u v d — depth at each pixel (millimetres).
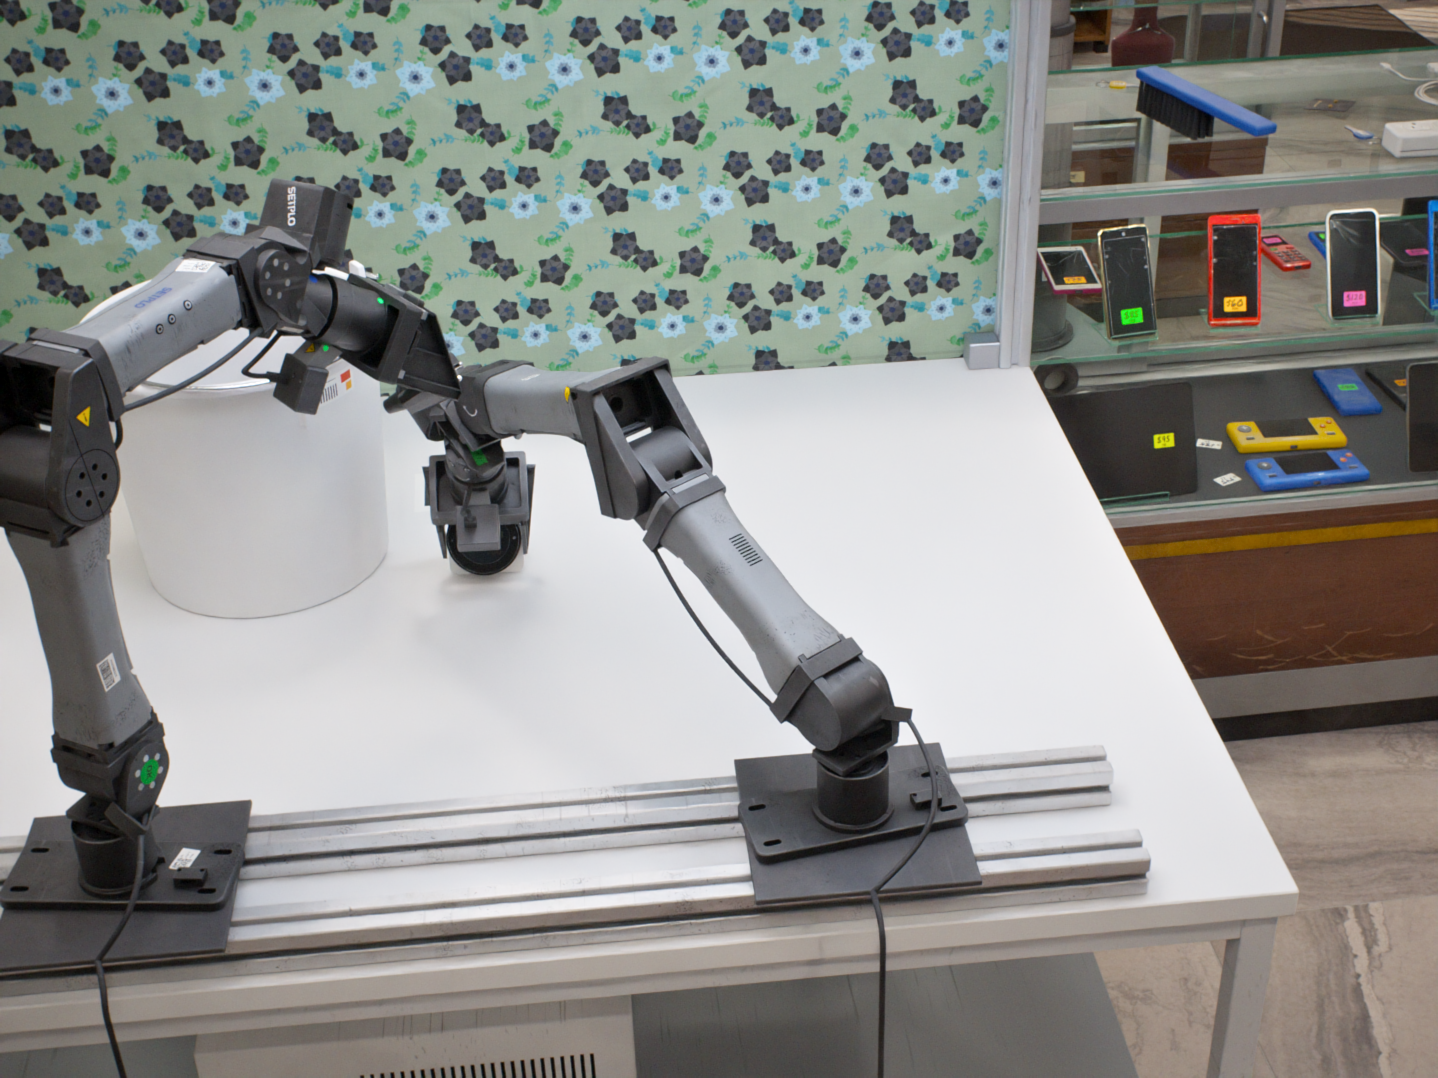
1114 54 4354
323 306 1626
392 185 2283
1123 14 6349
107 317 1439
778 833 1605
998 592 2012
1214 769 1753
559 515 2167
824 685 1555
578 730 1824
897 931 1588
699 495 1627
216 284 1497
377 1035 1889
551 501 2194
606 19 2206
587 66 2233
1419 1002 2536
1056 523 2128
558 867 1658
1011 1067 2157
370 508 2030
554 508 2180
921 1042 2192
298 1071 1899
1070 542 2094
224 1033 1896
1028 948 1628
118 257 2294
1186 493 2804
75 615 1437
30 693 1895
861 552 2085
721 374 2460
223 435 1867
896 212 2370
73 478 1373
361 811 1666
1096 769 1693
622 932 1572
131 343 1424
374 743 1814
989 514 2148
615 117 2268
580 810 1661
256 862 1648
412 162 2271
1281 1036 2490
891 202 2362
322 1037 1889
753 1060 2175
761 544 2104
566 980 1578
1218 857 1651
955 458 2259
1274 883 1621
